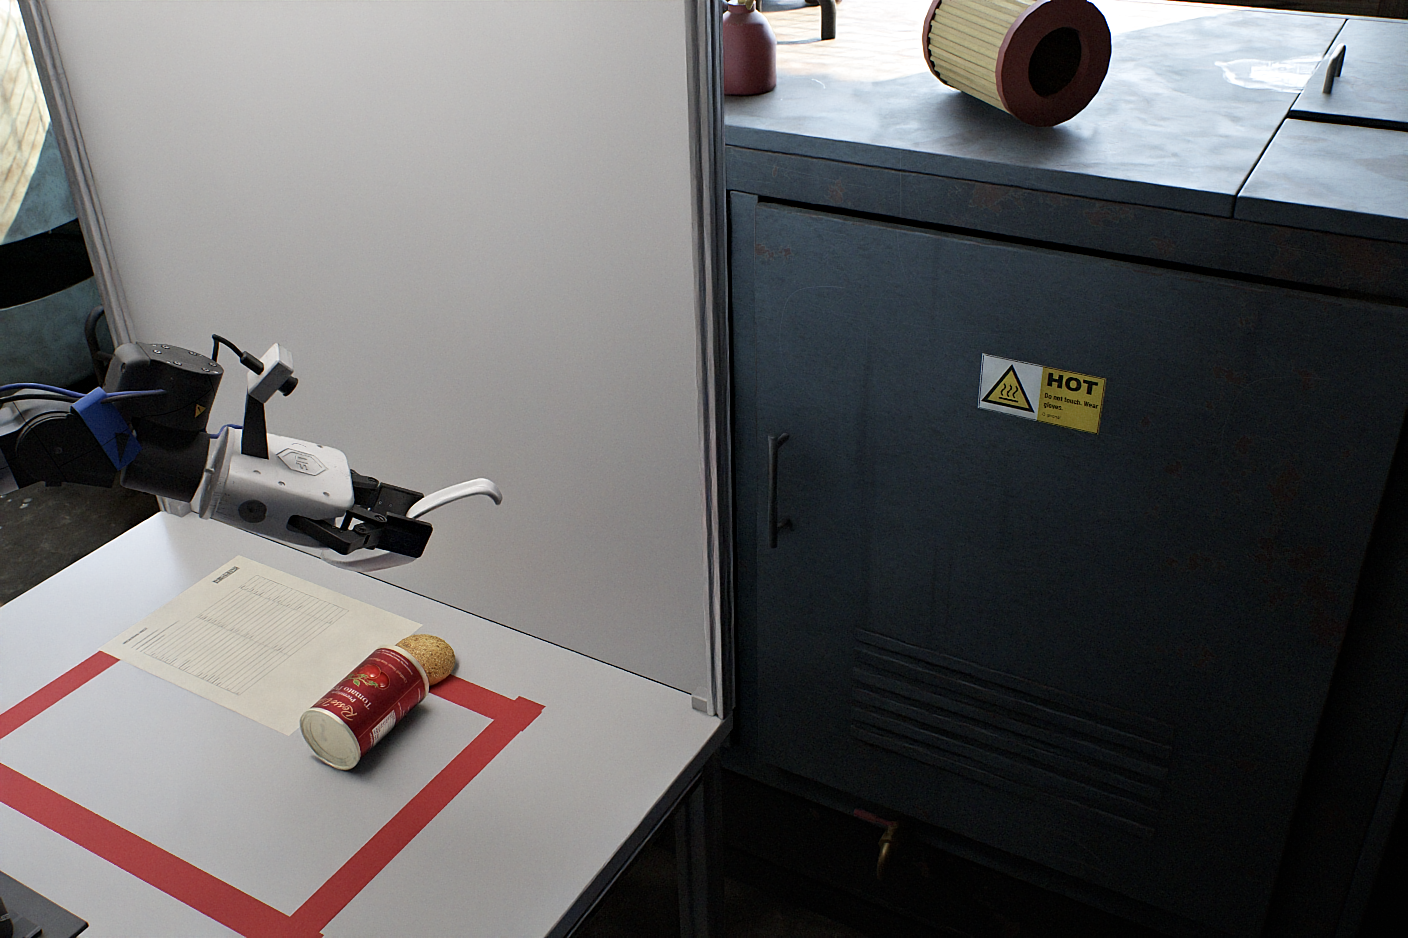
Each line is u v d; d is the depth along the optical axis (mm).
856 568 1754
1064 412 1497
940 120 1557
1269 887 1663
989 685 1734
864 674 1829
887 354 1577
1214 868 1691
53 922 1128
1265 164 1393
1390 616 1440
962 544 1652
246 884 1205
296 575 1618
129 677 1460
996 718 1749
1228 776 1616
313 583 1601
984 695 1741
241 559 1649
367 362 1431
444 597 1555
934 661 1757
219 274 1491
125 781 1322
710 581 1294
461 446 1416
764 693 1951
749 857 2210
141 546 1681
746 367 1715
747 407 1745
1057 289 1434
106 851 1244
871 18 2008
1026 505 1579
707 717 1380
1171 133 1491
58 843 1254
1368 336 1297
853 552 1744
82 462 969
